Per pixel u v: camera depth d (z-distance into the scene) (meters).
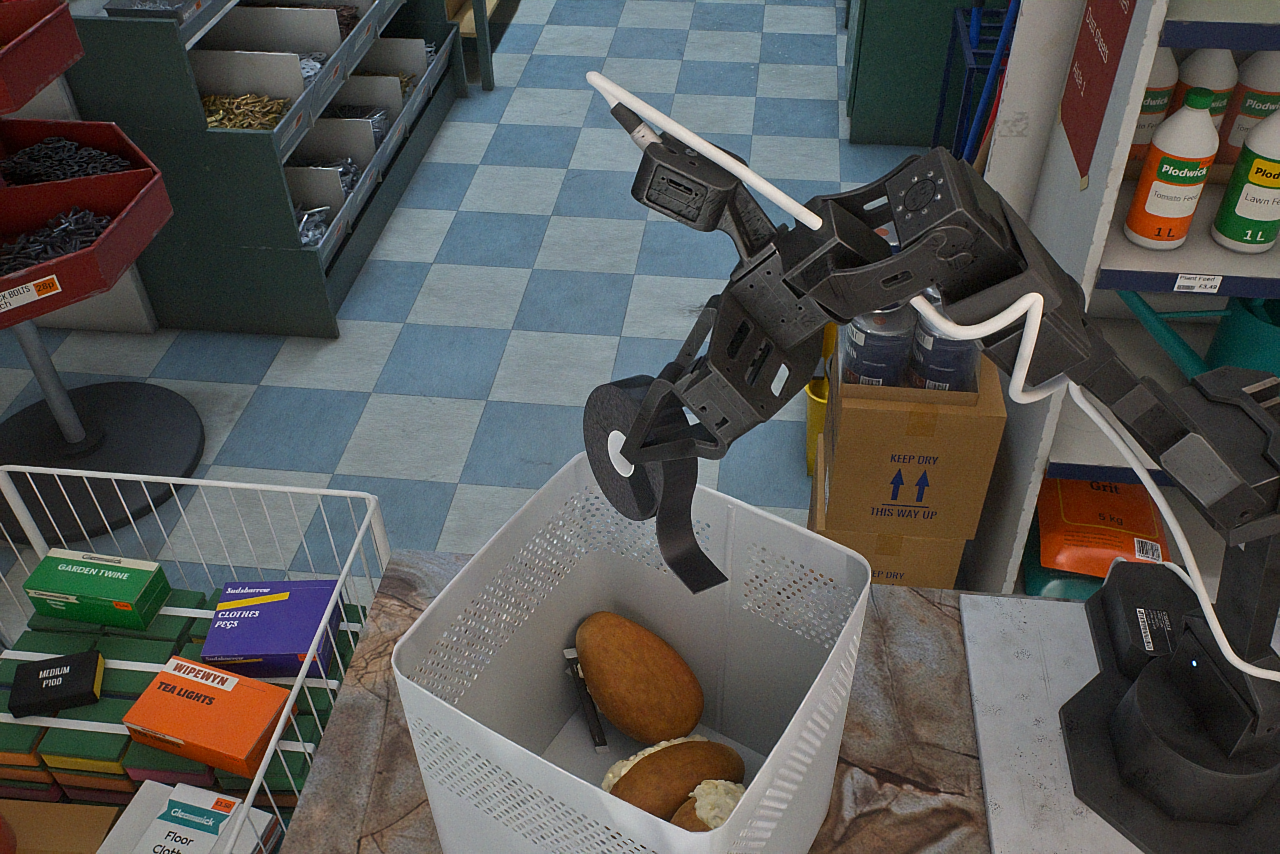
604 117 3.972
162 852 1.238
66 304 2.066
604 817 0.659
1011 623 1.108
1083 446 1.845
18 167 2.329
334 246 3.057
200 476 2.605
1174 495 2.318
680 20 4.632
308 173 3.026
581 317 3.064
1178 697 0.945
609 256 3.293
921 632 1.112
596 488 0.888
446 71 3.981
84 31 2.488
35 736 1.364
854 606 0.809
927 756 1.007
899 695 1.057
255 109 2.813
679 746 0.921
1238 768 0.894
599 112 4.002
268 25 3.066
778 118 3.953
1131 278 1.619
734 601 0.890
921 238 0.502
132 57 2.517
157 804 1.284
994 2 3.443
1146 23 1.427
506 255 3.302
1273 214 1.592
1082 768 0.976
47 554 1.505
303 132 2.916
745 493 2.546
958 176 0.514
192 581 2.364
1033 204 1.968
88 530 2.445
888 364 1.818
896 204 0.523
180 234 2.830
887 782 0.988
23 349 2.399
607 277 3.210
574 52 4.399
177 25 2.466
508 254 3.306
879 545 2.058
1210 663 0.902
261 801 1.367
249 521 2.494
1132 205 1.648
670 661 0.944
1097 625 1.094
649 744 1.006
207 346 2.982
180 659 1.390
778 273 0.550
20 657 1.450
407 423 2.739
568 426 2.725
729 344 0.567
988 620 1.111
